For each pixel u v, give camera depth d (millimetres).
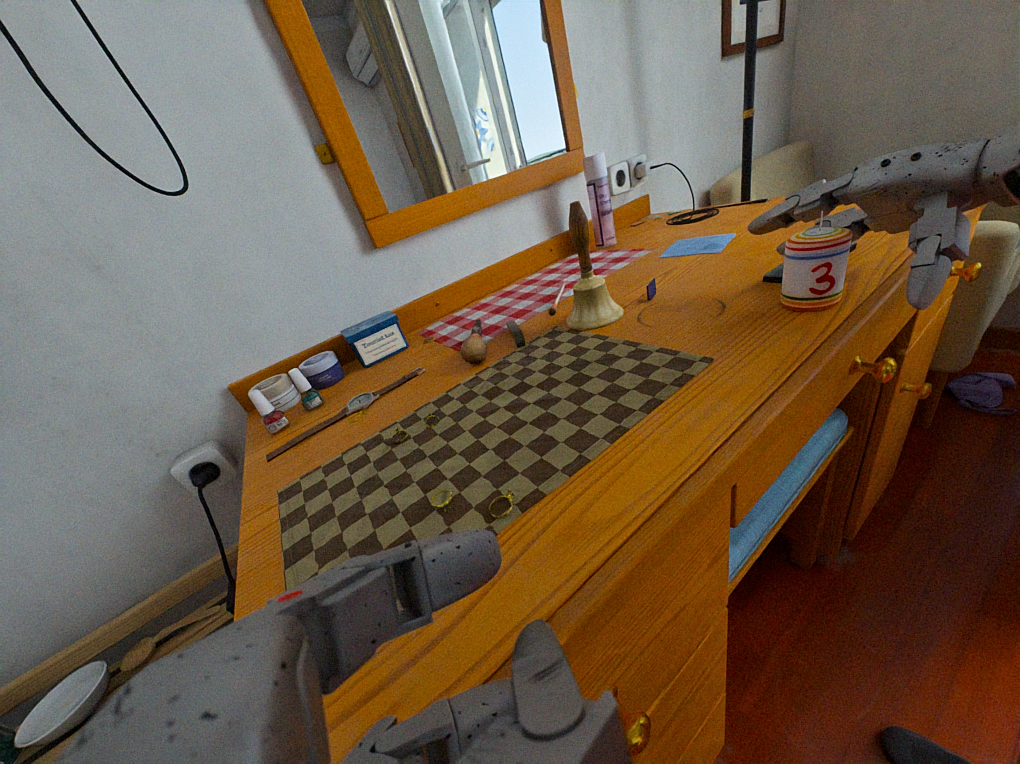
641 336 435
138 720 56
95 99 450
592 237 939
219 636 79
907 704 615
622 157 945
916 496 889
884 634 697
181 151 503
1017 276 1067
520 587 215
